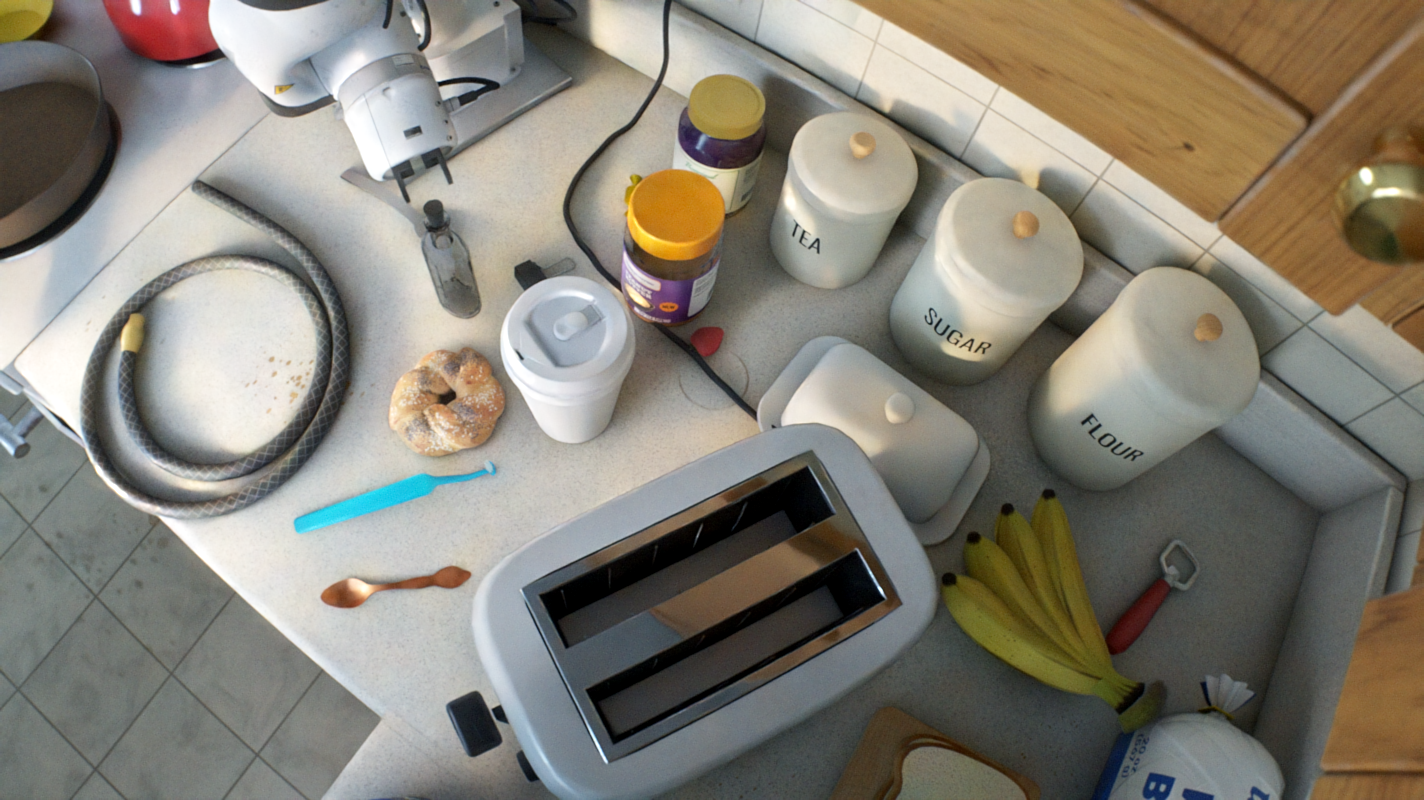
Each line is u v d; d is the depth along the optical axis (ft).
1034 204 2.124
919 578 1.574
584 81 2.773
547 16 2.834
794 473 1.638
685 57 2.623
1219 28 0.700
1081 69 0.811
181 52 2.575
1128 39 0.751
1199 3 0.694
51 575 4.620
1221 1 0.679
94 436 2.060
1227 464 2.467
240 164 2.505
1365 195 0.597
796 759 1.998
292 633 1.977
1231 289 2.135
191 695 4.479
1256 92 0.705
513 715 1.424
